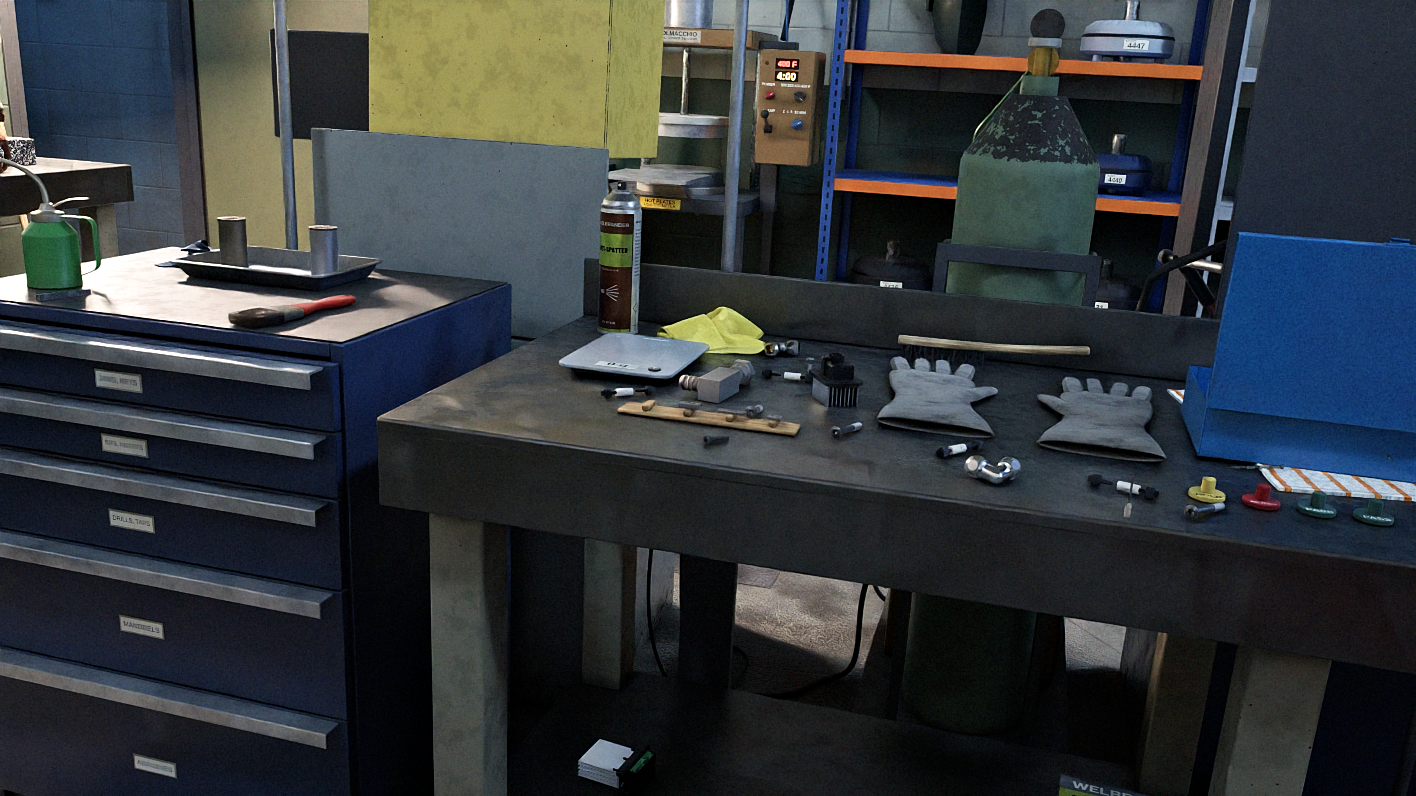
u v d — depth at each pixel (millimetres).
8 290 1775
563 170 2065
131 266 2013
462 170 2119
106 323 1662
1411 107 1661
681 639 2146
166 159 5242
